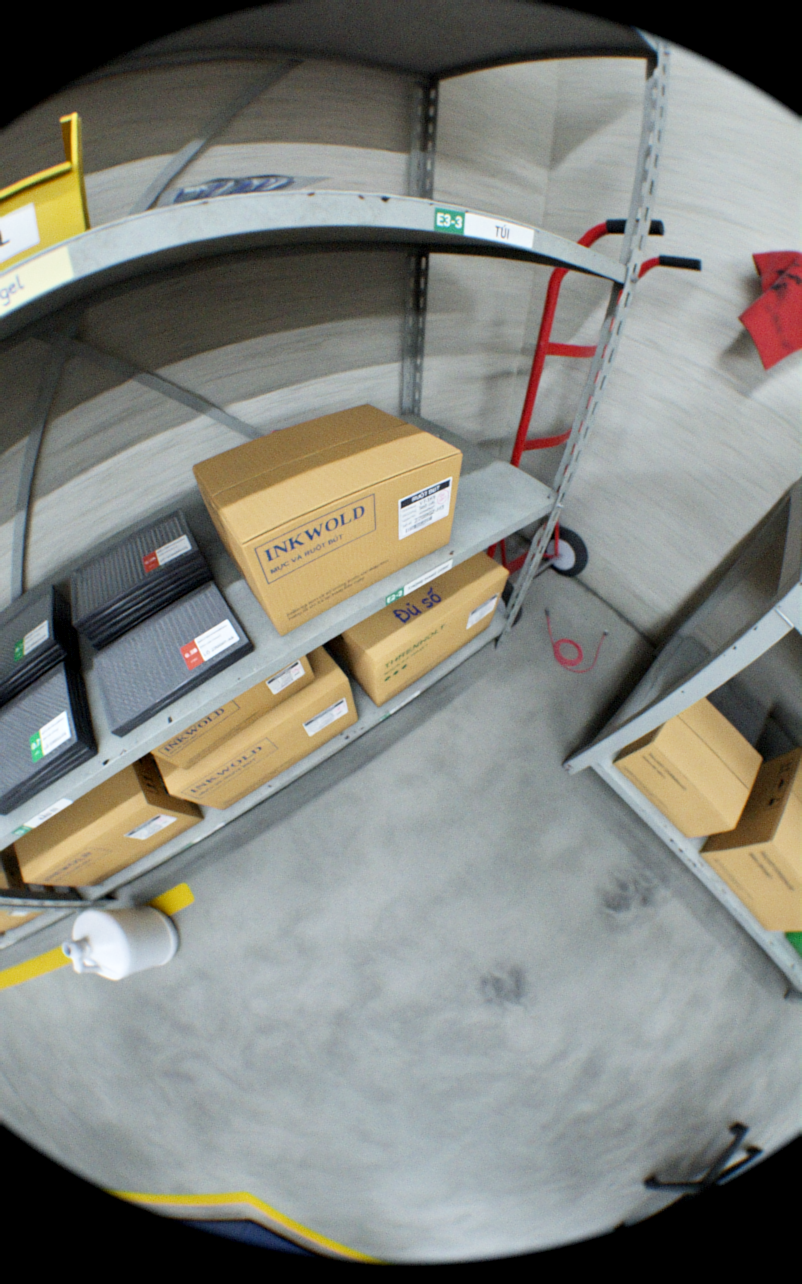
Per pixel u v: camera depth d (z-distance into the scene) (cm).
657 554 100.2
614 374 78.7
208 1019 47.3
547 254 23.5
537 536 80.0
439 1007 55.5
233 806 72.7
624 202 39.7
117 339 37.1
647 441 83.3
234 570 53.2
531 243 21.7
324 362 66.6
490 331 84.6
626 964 58.2
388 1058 46.2
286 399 68.0
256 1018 50.1
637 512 98.8
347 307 59.0
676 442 76.2
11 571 47.0
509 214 54.0
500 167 40.6
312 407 73.5
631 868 74.2
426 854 79.0
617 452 93.2
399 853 79.0
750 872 48.0
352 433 45.9
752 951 50.5
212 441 64.1
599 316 70.1
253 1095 34.1
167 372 47.8
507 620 105.8
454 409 100.9
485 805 86.4
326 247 43.2
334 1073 42.3
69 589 50.5
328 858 77.3
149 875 68.5
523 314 85.1
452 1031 51.3
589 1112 28.8
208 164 20.7
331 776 89.7
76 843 43.3
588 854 77.7
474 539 58.5
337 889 72.9
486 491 67.0
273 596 40.4
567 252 24.1
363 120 22.9
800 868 36.9
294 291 50.2
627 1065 37.6
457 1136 28.7
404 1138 28.6
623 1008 50.1
